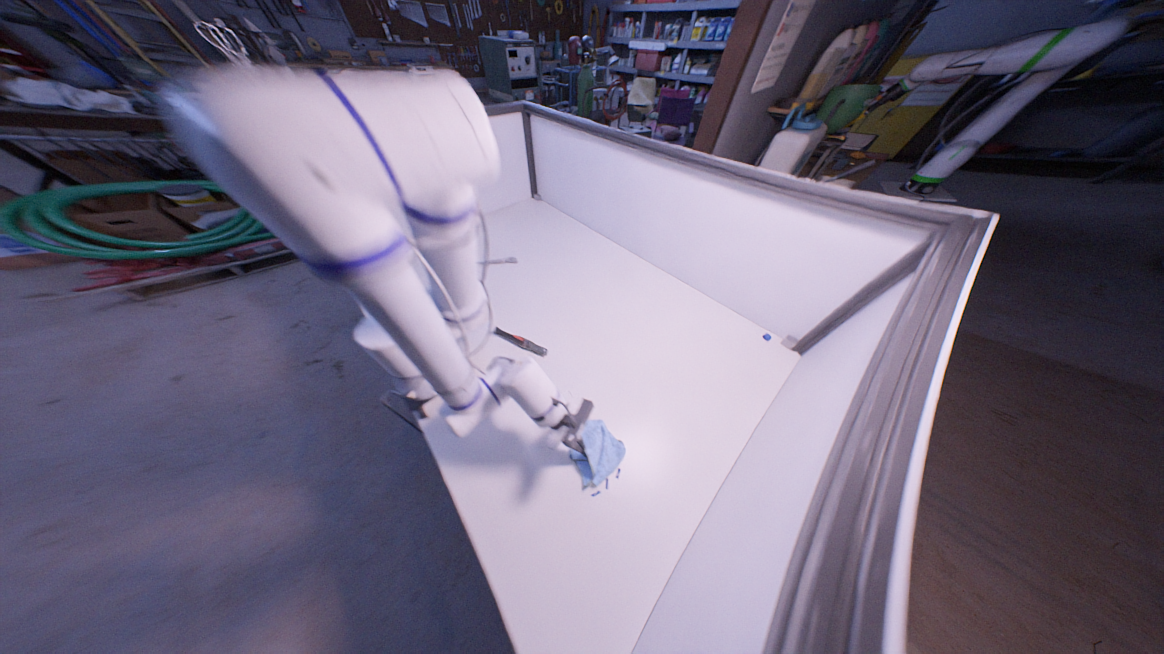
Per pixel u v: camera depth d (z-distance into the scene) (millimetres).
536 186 1919
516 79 4222
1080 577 1396
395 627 1169
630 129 4148
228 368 1955
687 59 6254
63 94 2709
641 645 557
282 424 1697
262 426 1693
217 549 1351
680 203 1165
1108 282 2687
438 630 1160
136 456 1617
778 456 581
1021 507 1536
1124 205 3534
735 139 1713
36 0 4073
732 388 966
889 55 3098
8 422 1766
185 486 1514
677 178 1122
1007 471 1637
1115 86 3665
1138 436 1817
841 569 250
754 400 938
